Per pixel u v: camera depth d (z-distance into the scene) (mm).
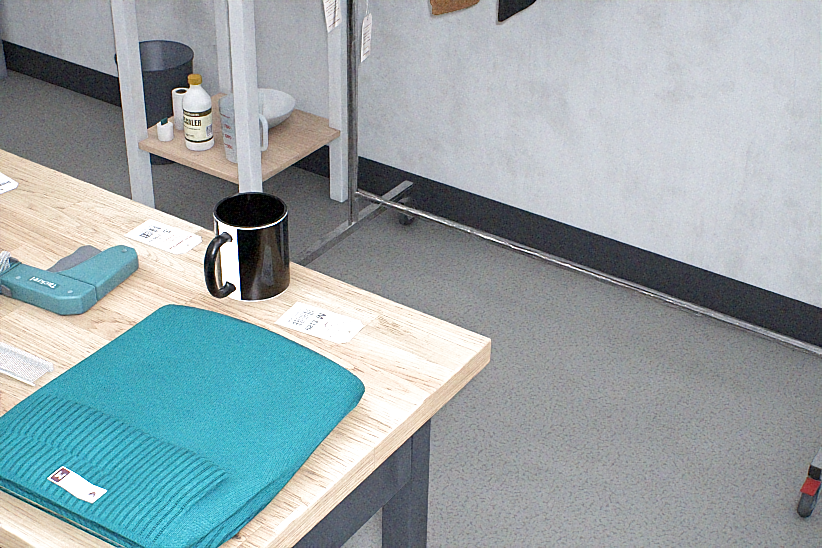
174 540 1054
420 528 1490
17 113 3924
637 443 2638
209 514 1082
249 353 1274
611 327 2997
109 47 3885
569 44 2970
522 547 2375
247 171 3090
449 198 3382
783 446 2638
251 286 1416
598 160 3068
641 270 3135
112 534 1075
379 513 2446
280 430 1176
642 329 2992
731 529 2425
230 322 1318
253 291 1420
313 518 1163
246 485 1115
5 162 1702
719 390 2797
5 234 1543
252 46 2938
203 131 3218
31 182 1656
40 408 1179
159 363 1261
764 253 2923
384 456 1246
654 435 2661
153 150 3260
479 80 3161
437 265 3216
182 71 3527
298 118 3421
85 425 1159
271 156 3229
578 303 3081
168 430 1177
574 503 2480
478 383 2802
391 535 1489
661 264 3094
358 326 1390
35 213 1587
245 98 2984
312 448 1204
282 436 1171
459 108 3235
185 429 1178
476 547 2373
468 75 3173
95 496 1092
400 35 3237
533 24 3001
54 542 1102
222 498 1099
